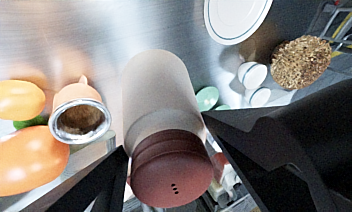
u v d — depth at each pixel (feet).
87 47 0.991
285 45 1.692
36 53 0.899
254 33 1.523
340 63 9.253
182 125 0.301
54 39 0.900
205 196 4.009
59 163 0.963
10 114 0.848
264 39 1.624
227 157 0.273
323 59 1.473
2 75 0.898
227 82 1.724
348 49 7.502
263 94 1.934
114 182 0.279
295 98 9.233
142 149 0.264
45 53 0.916
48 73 0.973
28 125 1.073
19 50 0.868
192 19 1.189
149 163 0.241
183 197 0.279
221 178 2.925
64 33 0.905
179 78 0.406
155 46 1.174
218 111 0.280
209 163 0.265
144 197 0.265
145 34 1.100
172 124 0.295
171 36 1.187
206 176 0.266
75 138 0.928
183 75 0.440
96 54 1.034
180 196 0.276
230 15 1.293
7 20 0.806
